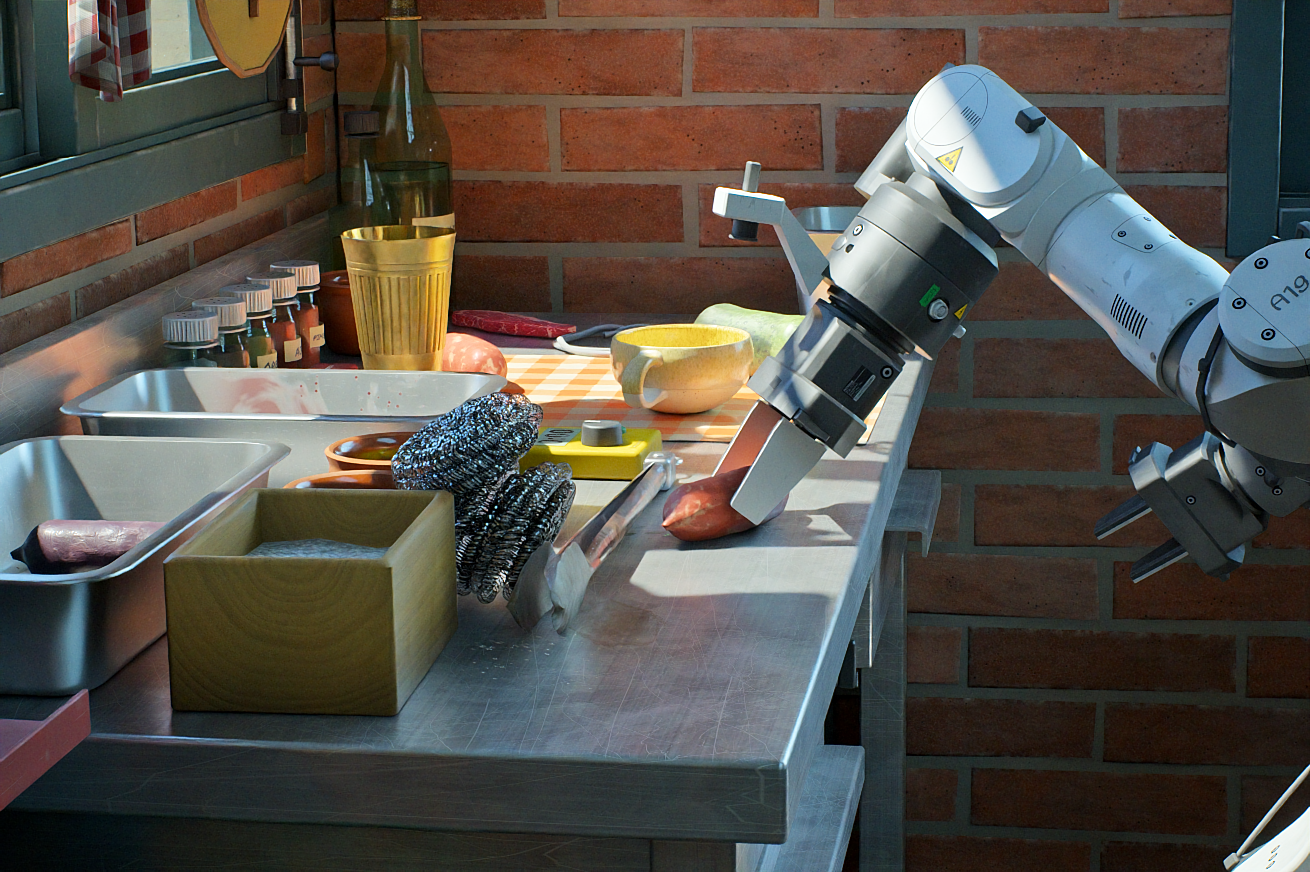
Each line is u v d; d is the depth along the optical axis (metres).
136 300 1.844
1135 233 1.466
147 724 1.231
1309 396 1.371
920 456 2.405
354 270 1.893
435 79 2.404
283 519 1.371
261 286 1.991
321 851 1.297
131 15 1.616
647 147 2.387
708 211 2.390
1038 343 2.369
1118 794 2.443
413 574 1.269
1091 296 1.473
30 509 1.542
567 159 2.400
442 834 1.286
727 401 1.968
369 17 2.401
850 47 2.340
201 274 1.968
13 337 1.697
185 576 1.234
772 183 2.378
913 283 1.537
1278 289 1.368
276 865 1.303
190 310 1.942
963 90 1.535
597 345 2.222
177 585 1.236
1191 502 2.093
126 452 1.549
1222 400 1.394
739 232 1.558
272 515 1.372
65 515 1.556
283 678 1.239
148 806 1.219
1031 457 2.391
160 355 1.880
